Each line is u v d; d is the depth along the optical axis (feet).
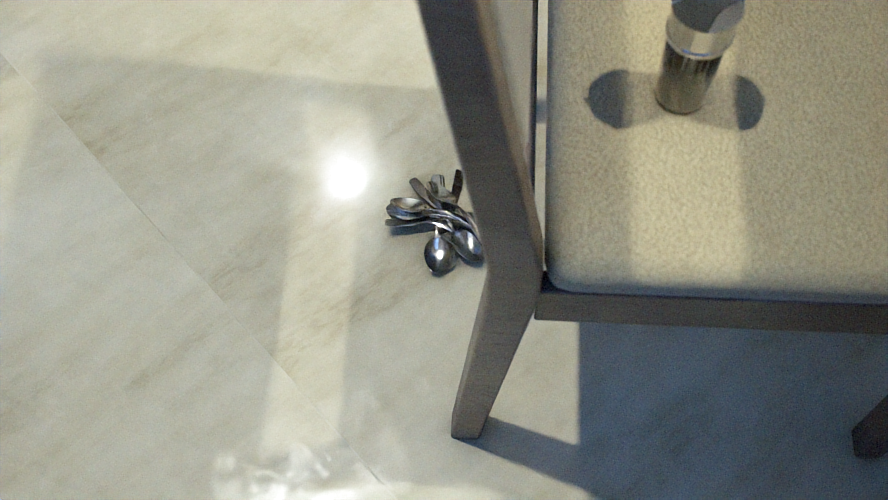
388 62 4.704
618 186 2.701
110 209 4.438
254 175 4.485
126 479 3.958
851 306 2.730
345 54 4.729
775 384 4.033
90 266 4.330
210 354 4.155
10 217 4.437
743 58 2.852
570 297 2.781
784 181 2.693
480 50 1.809
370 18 4.807
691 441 3.951
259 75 4.696
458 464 3.942
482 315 2.899
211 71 4.713
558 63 2.884
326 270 4.290
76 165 4.532
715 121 2.773
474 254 4.251
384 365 4.113
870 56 2.842
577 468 3.922
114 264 4.331
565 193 2.707
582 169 2.725
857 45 2.858
